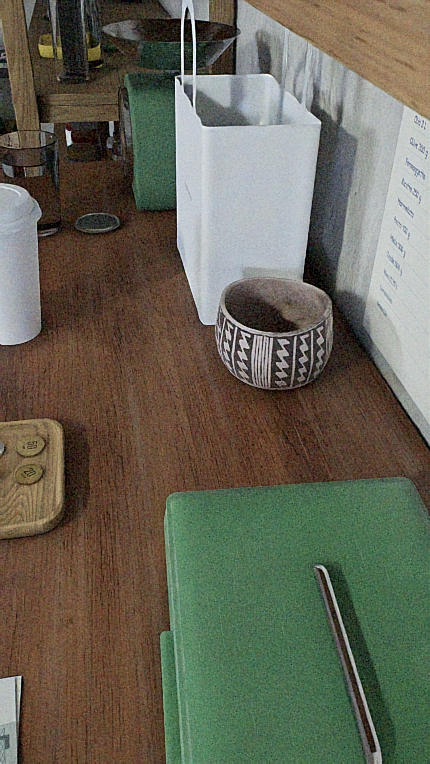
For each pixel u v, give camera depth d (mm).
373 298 639
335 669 316
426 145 511
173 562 370
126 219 936
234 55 1163
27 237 612
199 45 828
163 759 357
